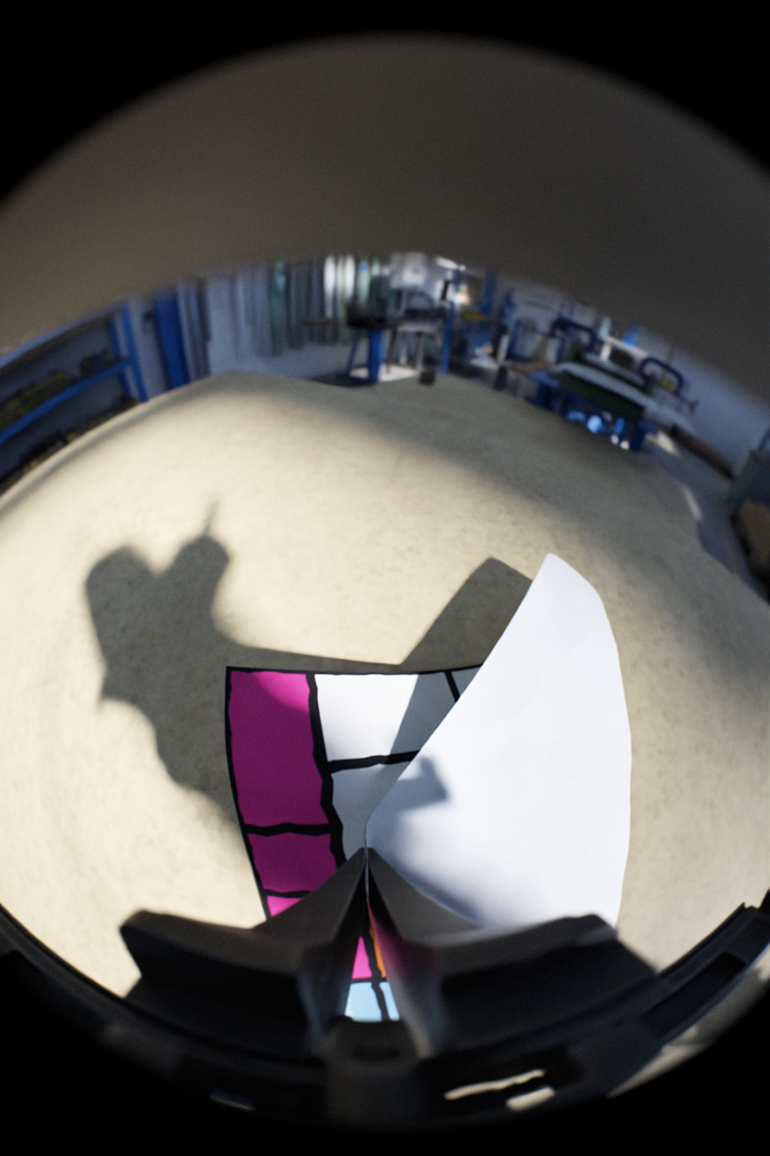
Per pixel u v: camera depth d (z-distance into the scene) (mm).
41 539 202
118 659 146
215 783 116
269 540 222
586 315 4219
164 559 201
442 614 193
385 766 110
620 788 97
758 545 1758
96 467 295
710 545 1910
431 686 151
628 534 273
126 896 61
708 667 176
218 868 89
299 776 98
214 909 74
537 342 5265
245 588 192
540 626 147
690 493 2546
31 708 105
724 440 3808
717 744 134
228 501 249
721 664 178
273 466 288
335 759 106
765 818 83
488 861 84
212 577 195
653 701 159
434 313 3088
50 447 1038
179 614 174
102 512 233
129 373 1621
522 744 112
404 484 280
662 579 236
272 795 92
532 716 119
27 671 119
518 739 113
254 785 92
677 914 62
